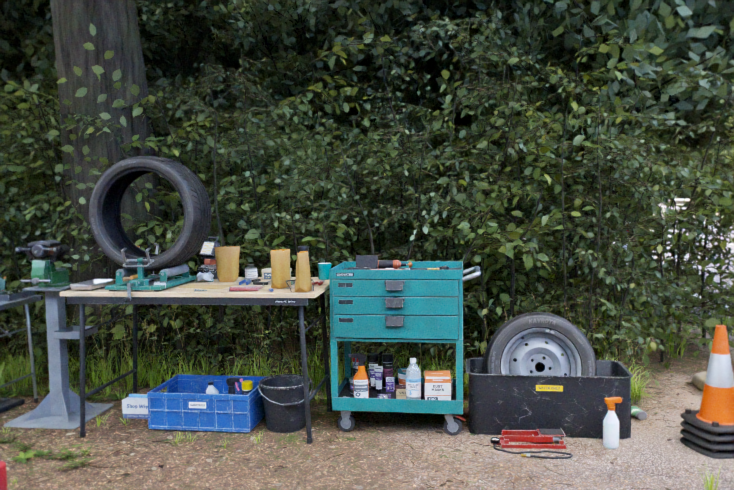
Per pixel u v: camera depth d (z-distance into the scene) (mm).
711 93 5334
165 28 7185
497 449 3464
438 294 3585
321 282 3794
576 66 5963
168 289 3705
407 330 3623
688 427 3469
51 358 4078
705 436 3350
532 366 3823
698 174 4289
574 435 3629
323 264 4020
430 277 3584
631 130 5303
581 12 5744
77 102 4862
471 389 3703
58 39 4920
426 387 3676
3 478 2339
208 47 8222
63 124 5013
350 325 3666
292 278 4127
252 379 4147
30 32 6823
